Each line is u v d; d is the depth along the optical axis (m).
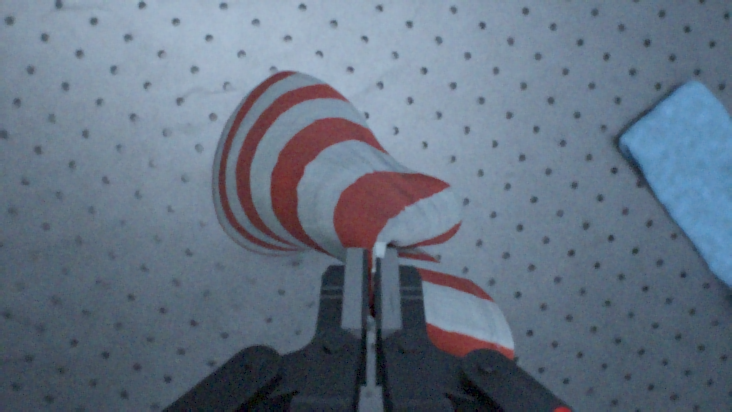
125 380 0.446
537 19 0.442
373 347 0.155
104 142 0.418
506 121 0.451
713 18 0.458
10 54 0.402
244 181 0.285
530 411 0.123
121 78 0.413
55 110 0.411
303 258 0.448
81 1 0.402
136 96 0.416
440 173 0.451
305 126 0.288
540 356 0.485
